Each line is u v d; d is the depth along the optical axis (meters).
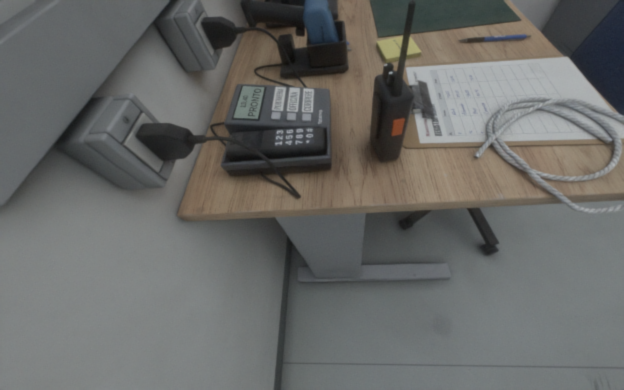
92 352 0.239
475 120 0.388
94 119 0.223
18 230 0.191
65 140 0.211
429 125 0.394
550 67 0.435
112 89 0.276
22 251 0.192
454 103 0.414
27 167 0.176
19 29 0.176
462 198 0.322
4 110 0.166
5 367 0.179
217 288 0.467
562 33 1.269
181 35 0.354
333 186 0.356
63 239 0.220
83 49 0.219
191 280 0.393
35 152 0.181
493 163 0.345
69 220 0.226
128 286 0.282
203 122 0.452
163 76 0.357
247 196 0.364
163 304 0.332
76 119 0.225
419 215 0.986
